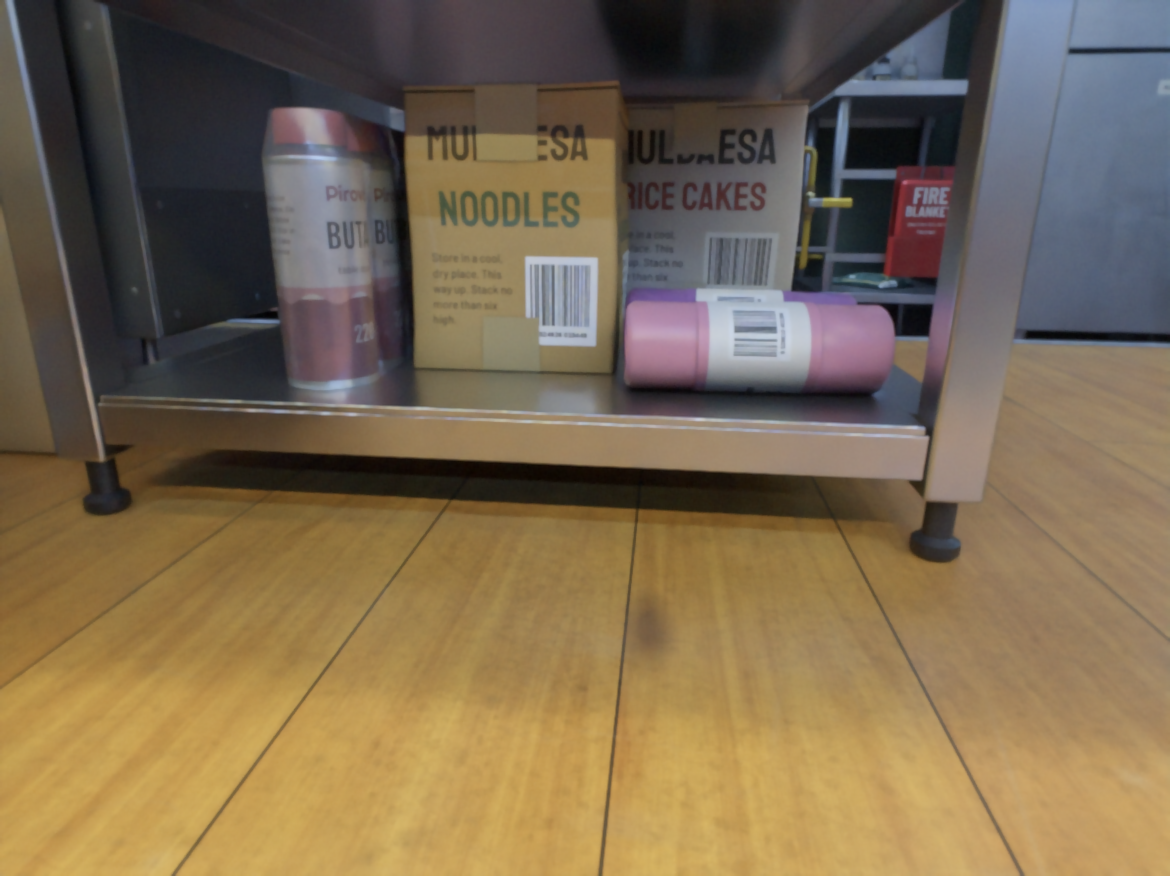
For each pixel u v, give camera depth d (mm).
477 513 561
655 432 481
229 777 302
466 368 607
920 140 2718
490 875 259
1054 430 785
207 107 763
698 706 347
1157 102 2009
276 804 288
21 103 458
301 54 847
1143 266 2136
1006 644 399
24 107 458
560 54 873
